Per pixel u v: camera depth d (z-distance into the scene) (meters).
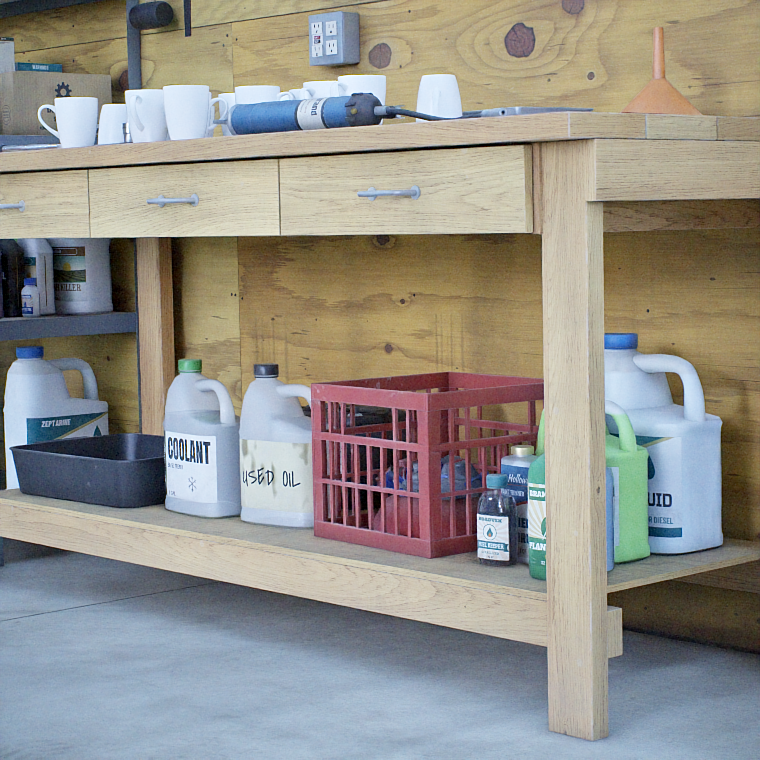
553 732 2.902
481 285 3.823
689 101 3.411
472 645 3.500
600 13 3.547
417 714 3.023
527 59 3.689
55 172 3.737
